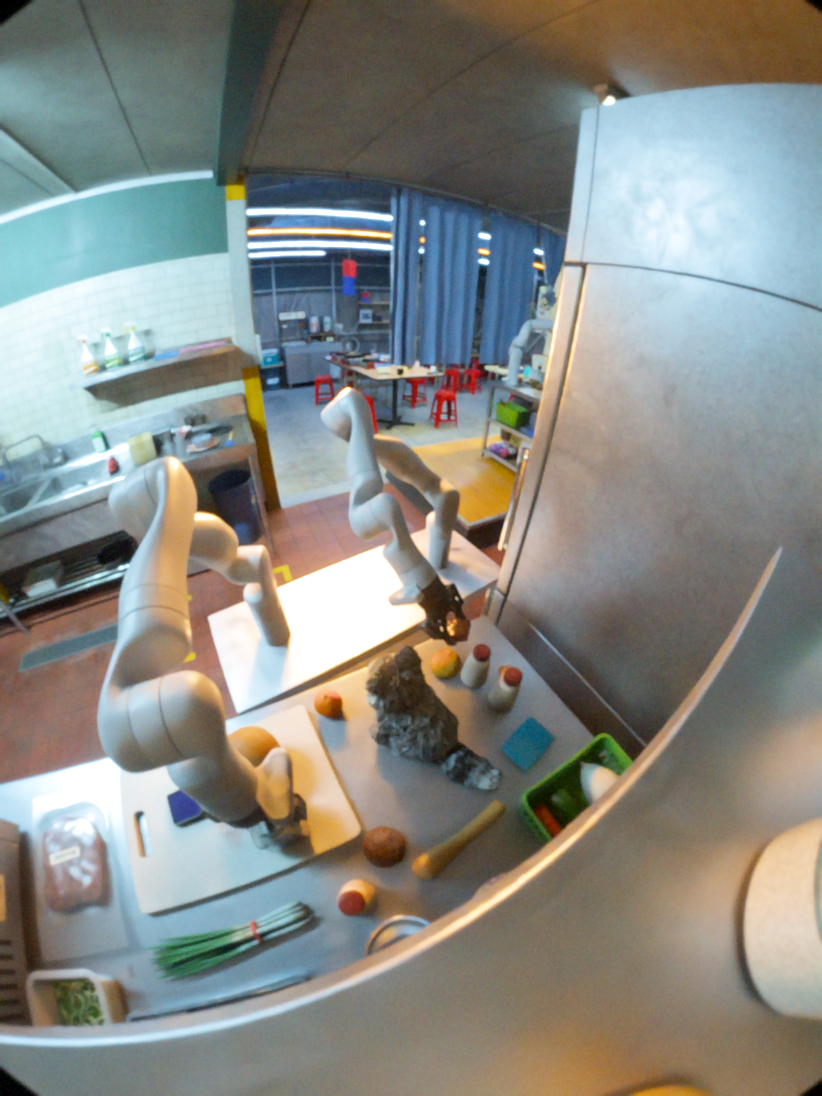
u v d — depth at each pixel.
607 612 0.618
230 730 0.600
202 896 0.338
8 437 1.316
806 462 0.260
